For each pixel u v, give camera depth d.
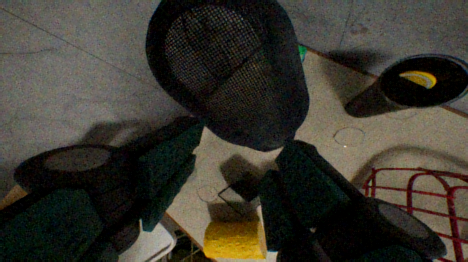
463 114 0.278
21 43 0.355
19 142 0.520
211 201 0.393
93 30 0.417
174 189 0.063
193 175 0.395
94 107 0.594
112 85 0.571
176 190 0.069
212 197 0.395
